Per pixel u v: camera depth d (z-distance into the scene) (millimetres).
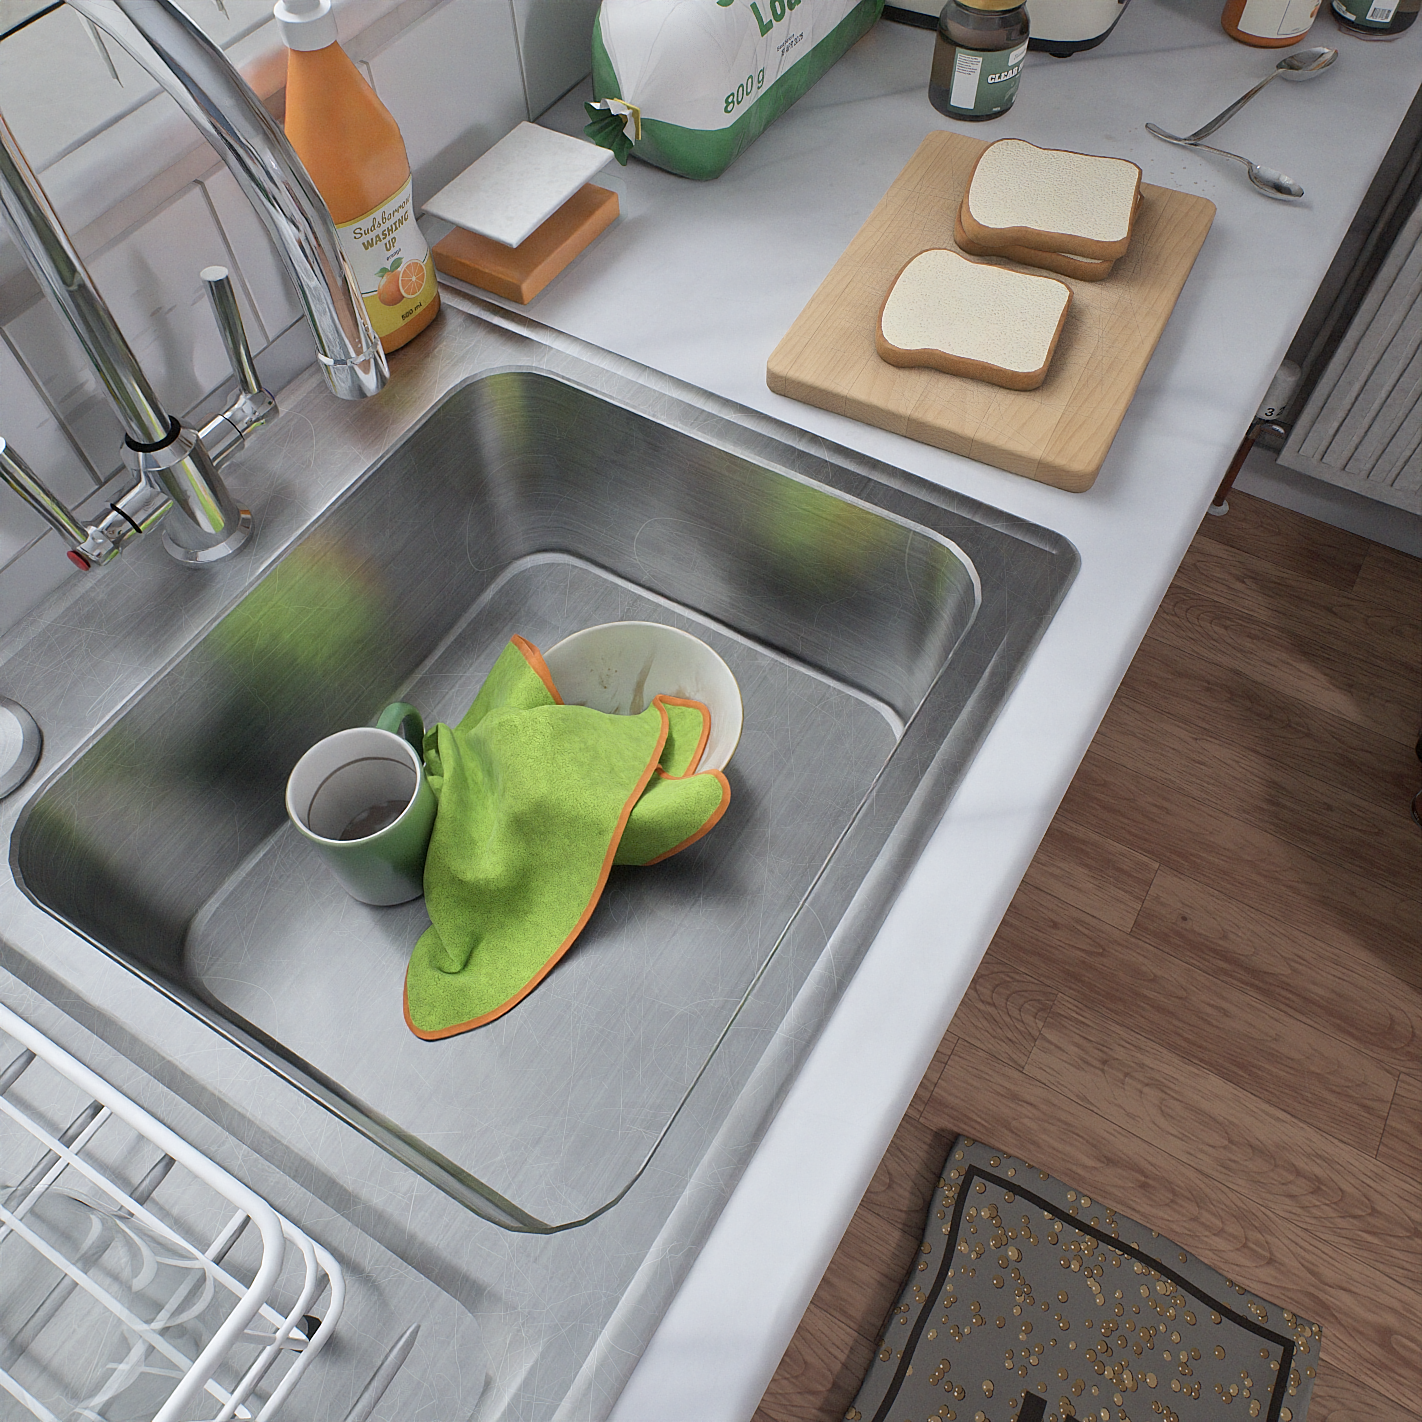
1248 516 1886
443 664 855
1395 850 1562
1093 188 794
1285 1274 1288
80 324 556
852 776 797
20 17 686
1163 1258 1281
